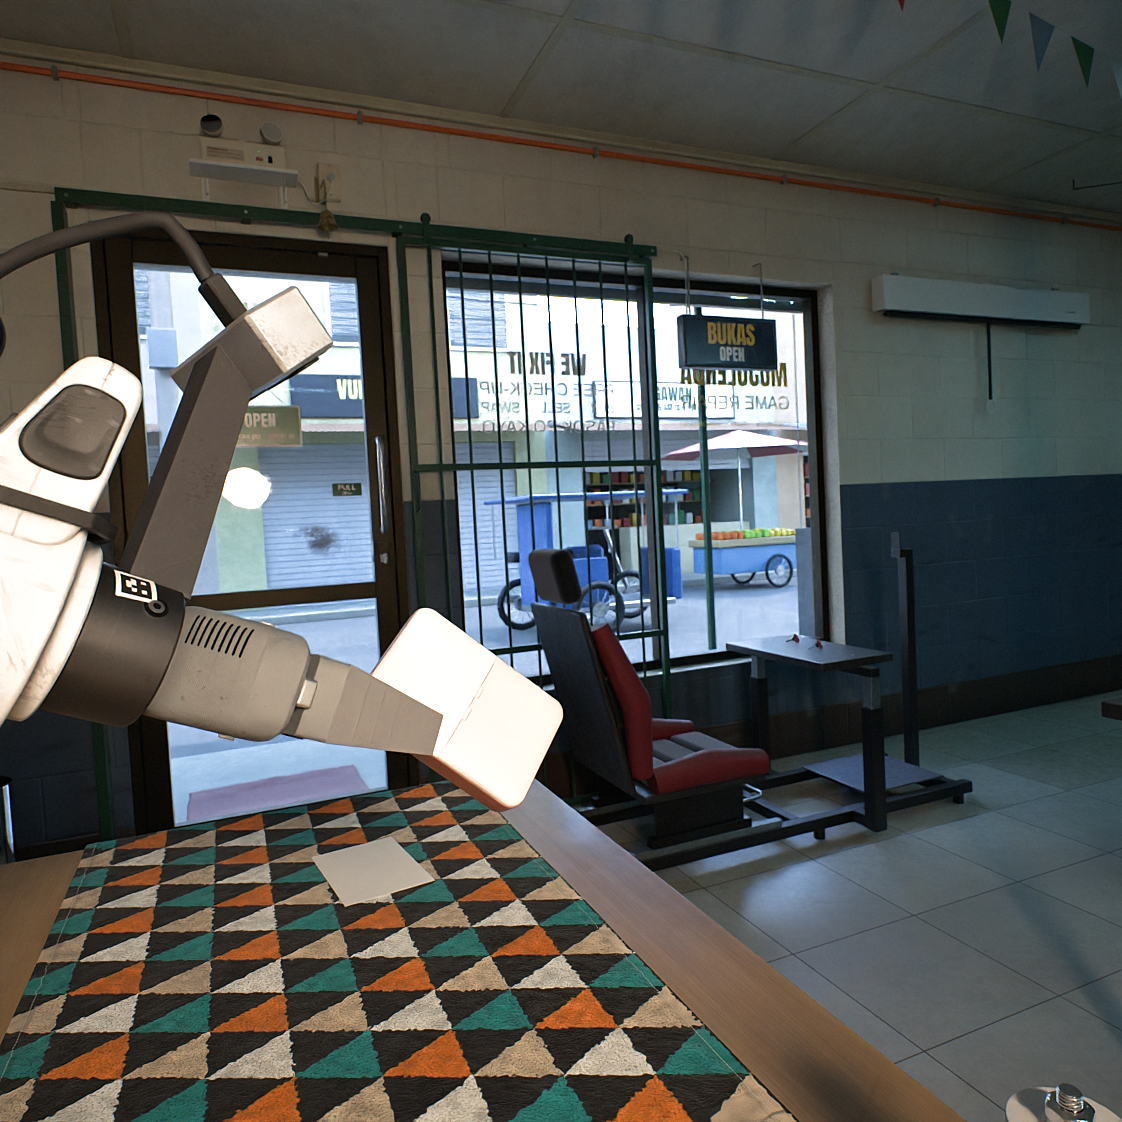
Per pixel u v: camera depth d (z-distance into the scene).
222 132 2.563
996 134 3.251
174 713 0.263
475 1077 0.426
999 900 2.160
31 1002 0.517
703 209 3.273
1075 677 4.229
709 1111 0.393
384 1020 0.480
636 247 3.063
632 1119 0.390
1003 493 3.989
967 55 2.661
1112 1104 1.420
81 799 2.448
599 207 3.092
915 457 3.755
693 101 2.867
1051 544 4.135
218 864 0.722
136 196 2.400
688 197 3.245
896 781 2.840
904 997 1.758
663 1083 0.414
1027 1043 1.590
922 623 3.794
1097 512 4.271
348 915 0.613
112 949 0.579
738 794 2.495
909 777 2.875
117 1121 0.408
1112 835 2.531
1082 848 2.450
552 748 3.058
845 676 3.616
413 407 2.747
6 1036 0.483
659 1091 0.408
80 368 0.251
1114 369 4.301
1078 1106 0.268
